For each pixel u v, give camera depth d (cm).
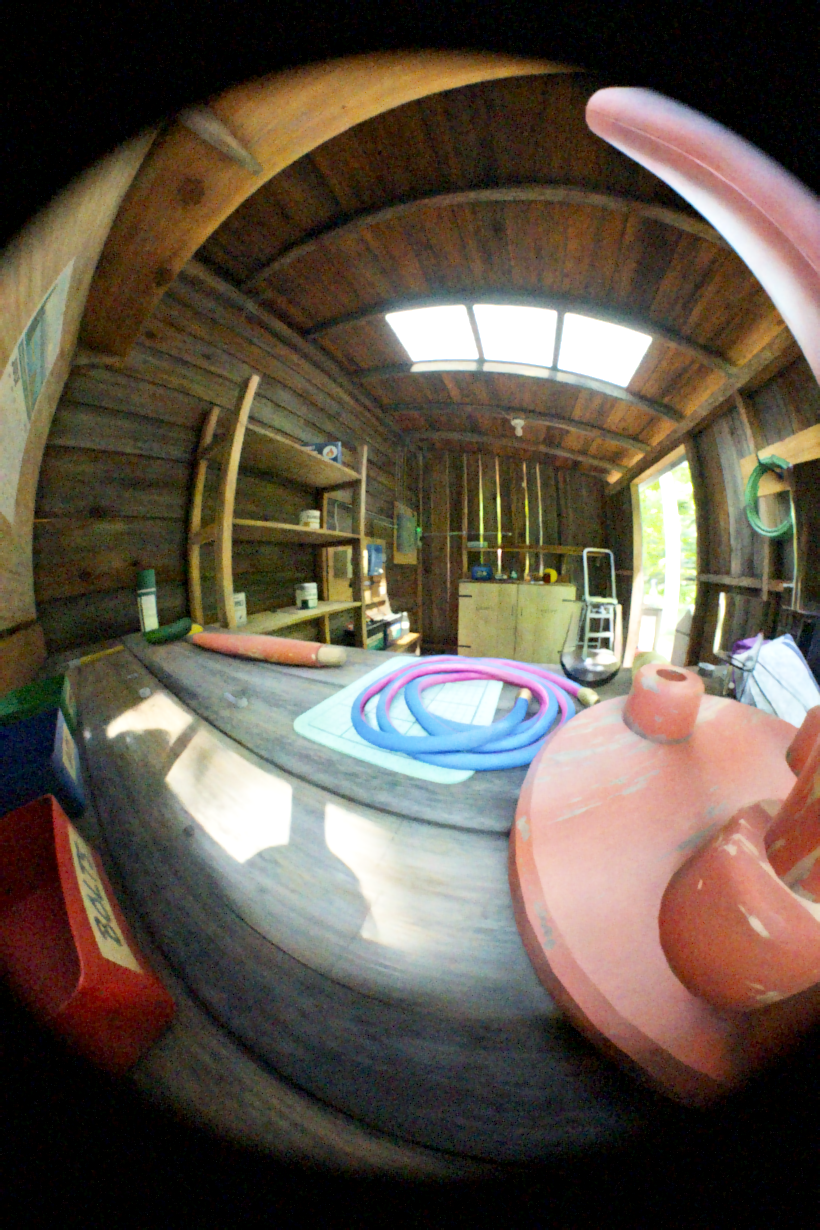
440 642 350.6
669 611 374.5
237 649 37.6
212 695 24.8
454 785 15.8
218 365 53.2
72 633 26.1
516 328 81.9
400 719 24.2
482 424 216.3
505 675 30.4
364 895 7.3
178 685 25.2
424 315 82.6
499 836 11.2
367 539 211.8
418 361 130.3
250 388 53.1
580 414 147.3
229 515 62.9
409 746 17.0
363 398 166.8
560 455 221.5
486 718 24.2
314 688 30.5
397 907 6.8
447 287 57.1
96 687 16.5
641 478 164.6
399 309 70.9
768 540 43.1
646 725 13.2
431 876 8.7
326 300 62.2
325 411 135.8
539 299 52.0
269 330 65.8
